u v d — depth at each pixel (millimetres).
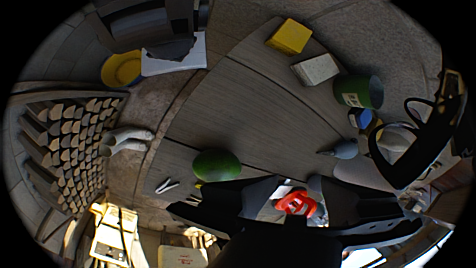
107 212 911
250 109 211
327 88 225
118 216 974
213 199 81
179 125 194
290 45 141
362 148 363
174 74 746
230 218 69
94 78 456
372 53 107
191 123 198
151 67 129
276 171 288
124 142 753
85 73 338
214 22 203
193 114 192
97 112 462
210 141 219
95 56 301
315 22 107
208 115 199
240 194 70
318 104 237
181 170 230
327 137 284
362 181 252
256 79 189
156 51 91
